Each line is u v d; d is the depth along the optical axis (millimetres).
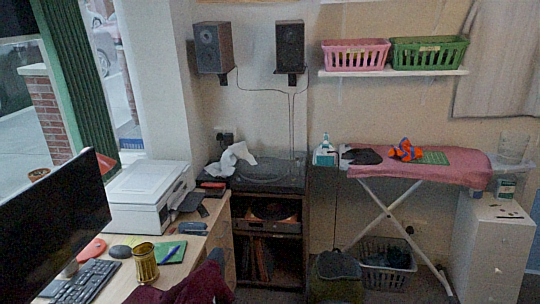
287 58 1907
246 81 2197
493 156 2039
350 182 2394
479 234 2017
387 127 2205
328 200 2476
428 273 2469
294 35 1862
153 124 2109
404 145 2041
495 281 2118
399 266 2290
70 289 1420
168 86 1998
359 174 1963
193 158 2186
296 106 2210
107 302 1382
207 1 2033
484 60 1929
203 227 1679
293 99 2191
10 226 1057
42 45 2052
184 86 2023
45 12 1594
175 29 1897
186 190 1934
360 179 2137
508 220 1984
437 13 1921
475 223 2030
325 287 1989
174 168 1937
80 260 1572
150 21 1871
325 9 1995
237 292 2359
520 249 2014
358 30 2011
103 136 1969
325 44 2030
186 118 2062
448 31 1950
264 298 2308
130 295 1385
